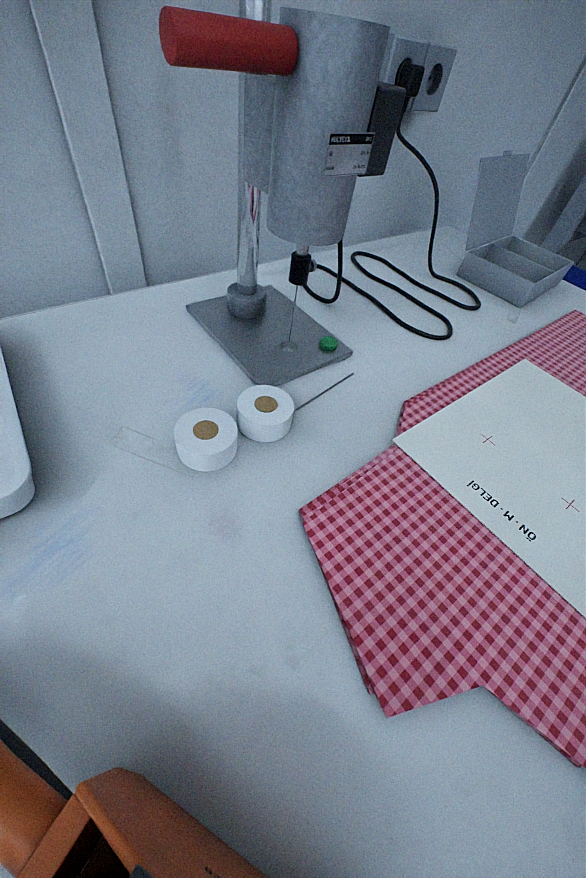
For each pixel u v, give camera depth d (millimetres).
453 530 313
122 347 433
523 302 620
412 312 571
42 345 419
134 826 135
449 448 374
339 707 229
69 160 423
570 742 223
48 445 331
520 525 323
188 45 199
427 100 601
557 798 211
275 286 574
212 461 322
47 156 409
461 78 674
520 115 846
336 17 216
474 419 408
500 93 760
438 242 789
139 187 486
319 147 268
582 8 731
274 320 495
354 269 648
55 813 140
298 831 191
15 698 213
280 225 320
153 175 486
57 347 420
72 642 235
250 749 210
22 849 130
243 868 167
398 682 234
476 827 199
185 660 236
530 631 264
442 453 369
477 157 858
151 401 382
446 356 502
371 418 404
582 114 999
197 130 480
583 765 216
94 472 318
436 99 611
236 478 332
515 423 412
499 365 488
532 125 900
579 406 448
